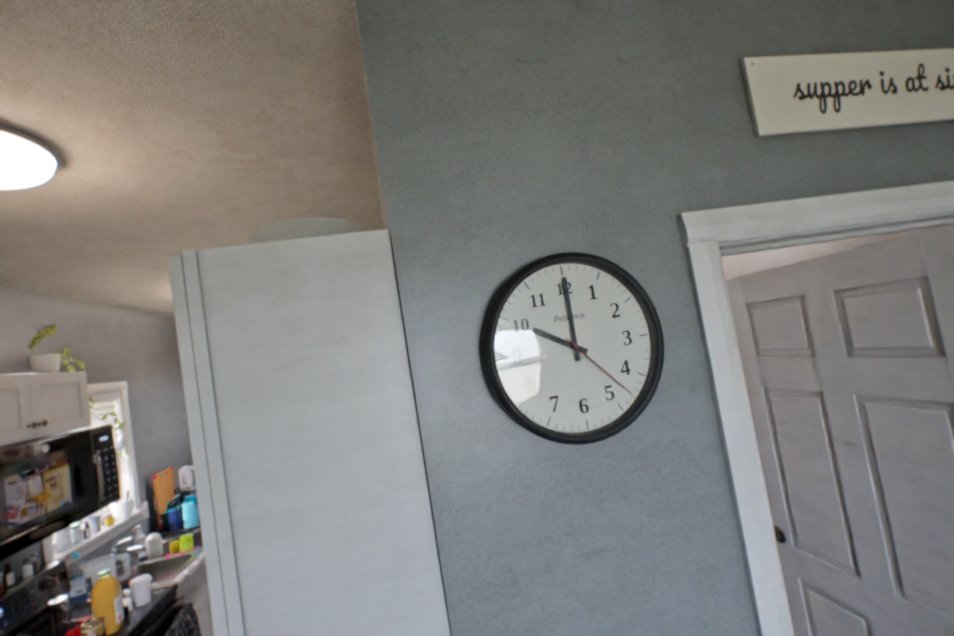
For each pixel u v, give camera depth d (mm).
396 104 704
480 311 701
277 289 663
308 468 650
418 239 692
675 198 780
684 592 722
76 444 2110
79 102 1027
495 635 664
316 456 654
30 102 1000
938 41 922
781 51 848
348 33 951
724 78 819
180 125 1179
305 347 664
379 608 652
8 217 1545
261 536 632
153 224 1821
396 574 660
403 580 661
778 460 1748
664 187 778
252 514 632
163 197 1589
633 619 703
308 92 1129
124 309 3358
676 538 728
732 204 800
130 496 3114
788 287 1582
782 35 851
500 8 750
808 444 1599
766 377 1737
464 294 698
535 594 679
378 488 665
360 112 1258
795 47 855
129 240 1957
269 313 658
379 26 710
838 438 1481
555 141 748
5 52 854
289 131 1295
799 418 1620
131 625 2011
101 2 782
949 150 903
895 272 1241
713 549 738
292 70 1038
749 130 820
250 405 643
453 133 717
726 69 822
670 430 742
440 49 725
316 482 651
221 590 614
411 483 675
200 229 1966
